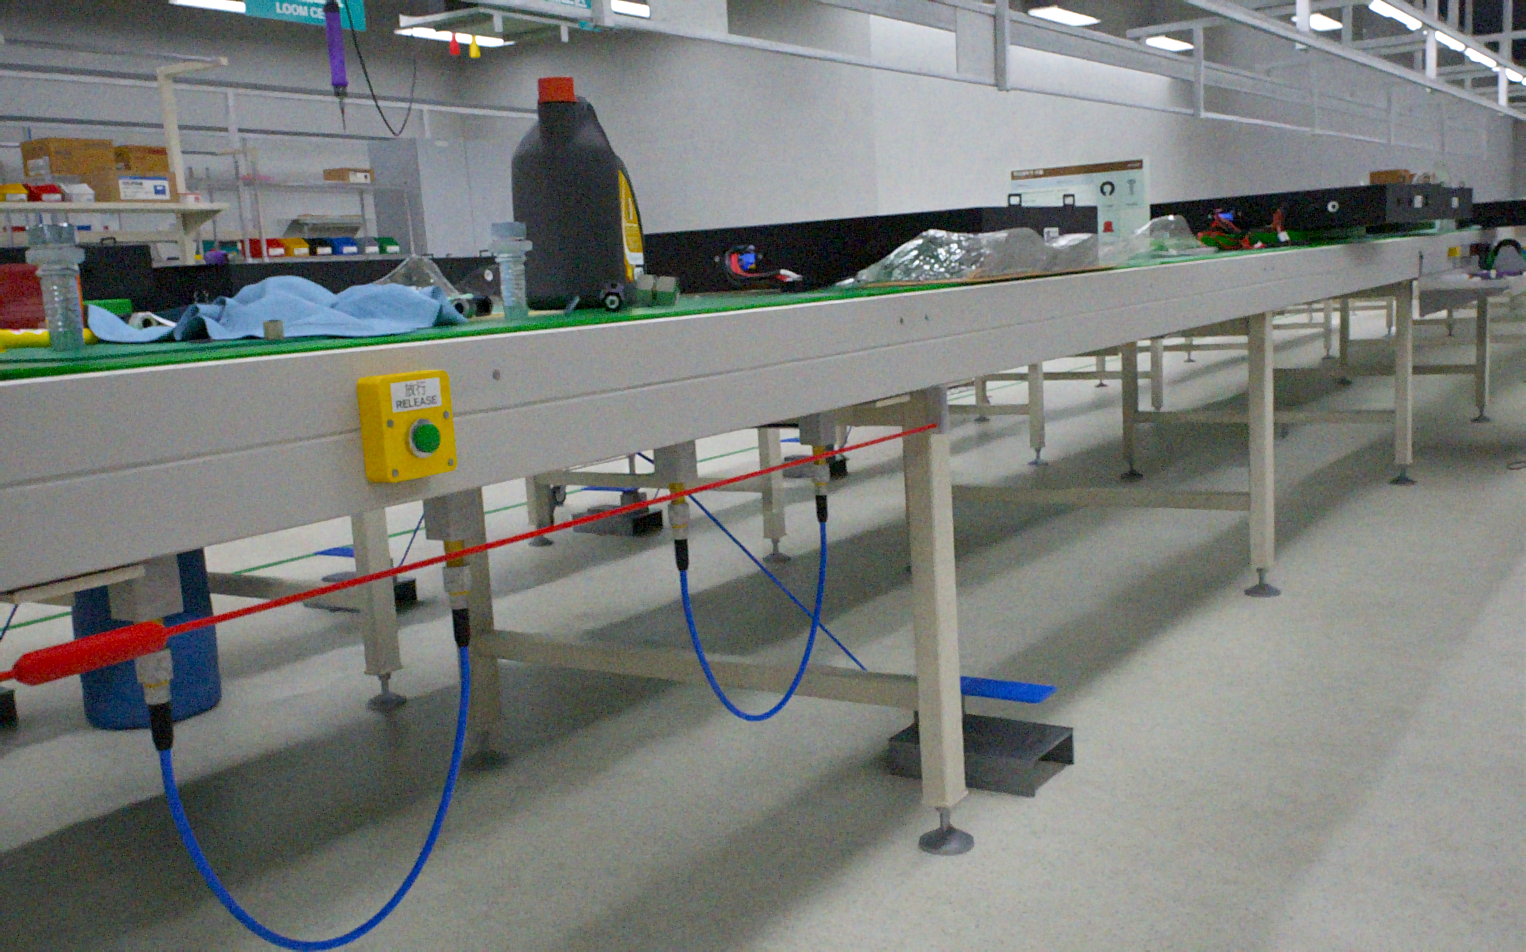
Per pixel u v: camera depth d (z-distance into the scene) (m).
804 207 12.811
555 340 1.316
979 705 2.773
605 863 2.139
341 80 3.337
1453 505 4.474
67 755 2.825
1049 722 2.652
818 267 2.245
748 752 2.582
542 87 1.761
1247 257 3.137
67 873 2.239
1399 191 3.856
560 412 1.324
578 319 1.388
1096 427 6.919
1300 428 6.430
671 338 1.459
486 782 2.517
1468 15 13.856
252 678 3.302
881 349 1.822
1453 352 9.668
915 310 1.893
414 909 2.029
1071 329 2.338
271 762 2.703
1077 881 1.988
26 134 10.723
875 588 3.807
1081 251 2.409
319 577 4.416
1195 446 6.077
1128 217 3.248
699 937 1.887
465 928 1.959
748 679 2.252
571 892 2.048
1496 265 5.590
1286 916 1.856
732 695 2.930
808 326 1.675
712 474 6.125
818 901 1.969
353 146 13.623
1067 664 3.013
